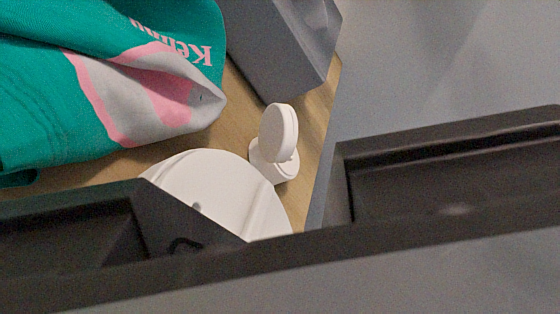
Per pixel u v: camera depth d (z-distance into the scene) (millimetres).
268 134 262
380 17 487
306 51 290
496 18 462
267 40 289
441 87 525
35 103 149
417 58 508
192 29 240
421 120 561
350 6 486
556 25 454
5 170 136
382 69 526
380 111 565
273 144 255
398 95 545
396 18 484
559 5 442
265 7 275
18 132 141
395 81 533
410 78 526
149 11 226
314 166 373
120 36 182
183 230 61
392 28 492
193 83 221
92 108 172
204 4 233
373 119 576
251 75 310
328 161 642
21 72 151
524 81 499
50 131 151
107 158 197
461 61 499
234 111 295
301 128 375
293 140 247
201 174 184
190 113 220
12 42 156
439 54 499
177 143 238
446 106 540
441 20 475
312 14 358
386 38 501
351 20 496
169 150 231
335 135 607
